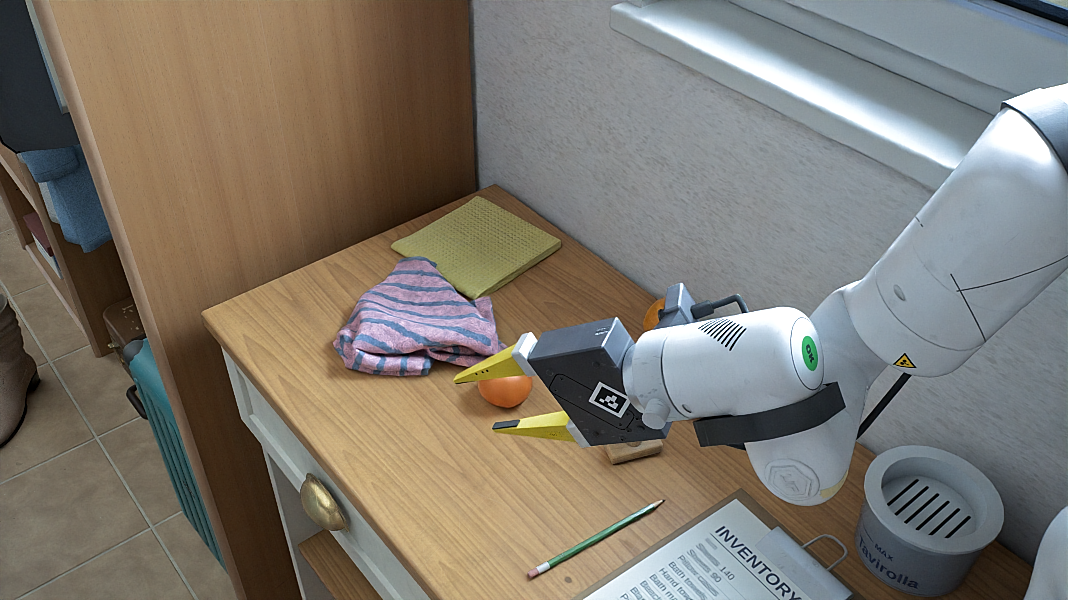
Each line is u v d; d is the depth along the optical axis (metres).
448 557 1.000
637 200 1.288
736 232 1.162
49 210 2.170
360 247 1.404
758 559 0.995
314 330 1.266
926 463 0.995
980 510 0.957
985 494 0.954
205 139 1.234
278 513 1.696
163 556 2.058
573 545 1.012
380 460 1.099
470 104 1.494
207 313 1.291
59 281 2.732
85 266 2.362
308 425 1.139
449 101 1.464
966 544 0.909
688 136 1.159
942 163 0.878
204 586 2.003
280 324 1.275
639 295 1.324
